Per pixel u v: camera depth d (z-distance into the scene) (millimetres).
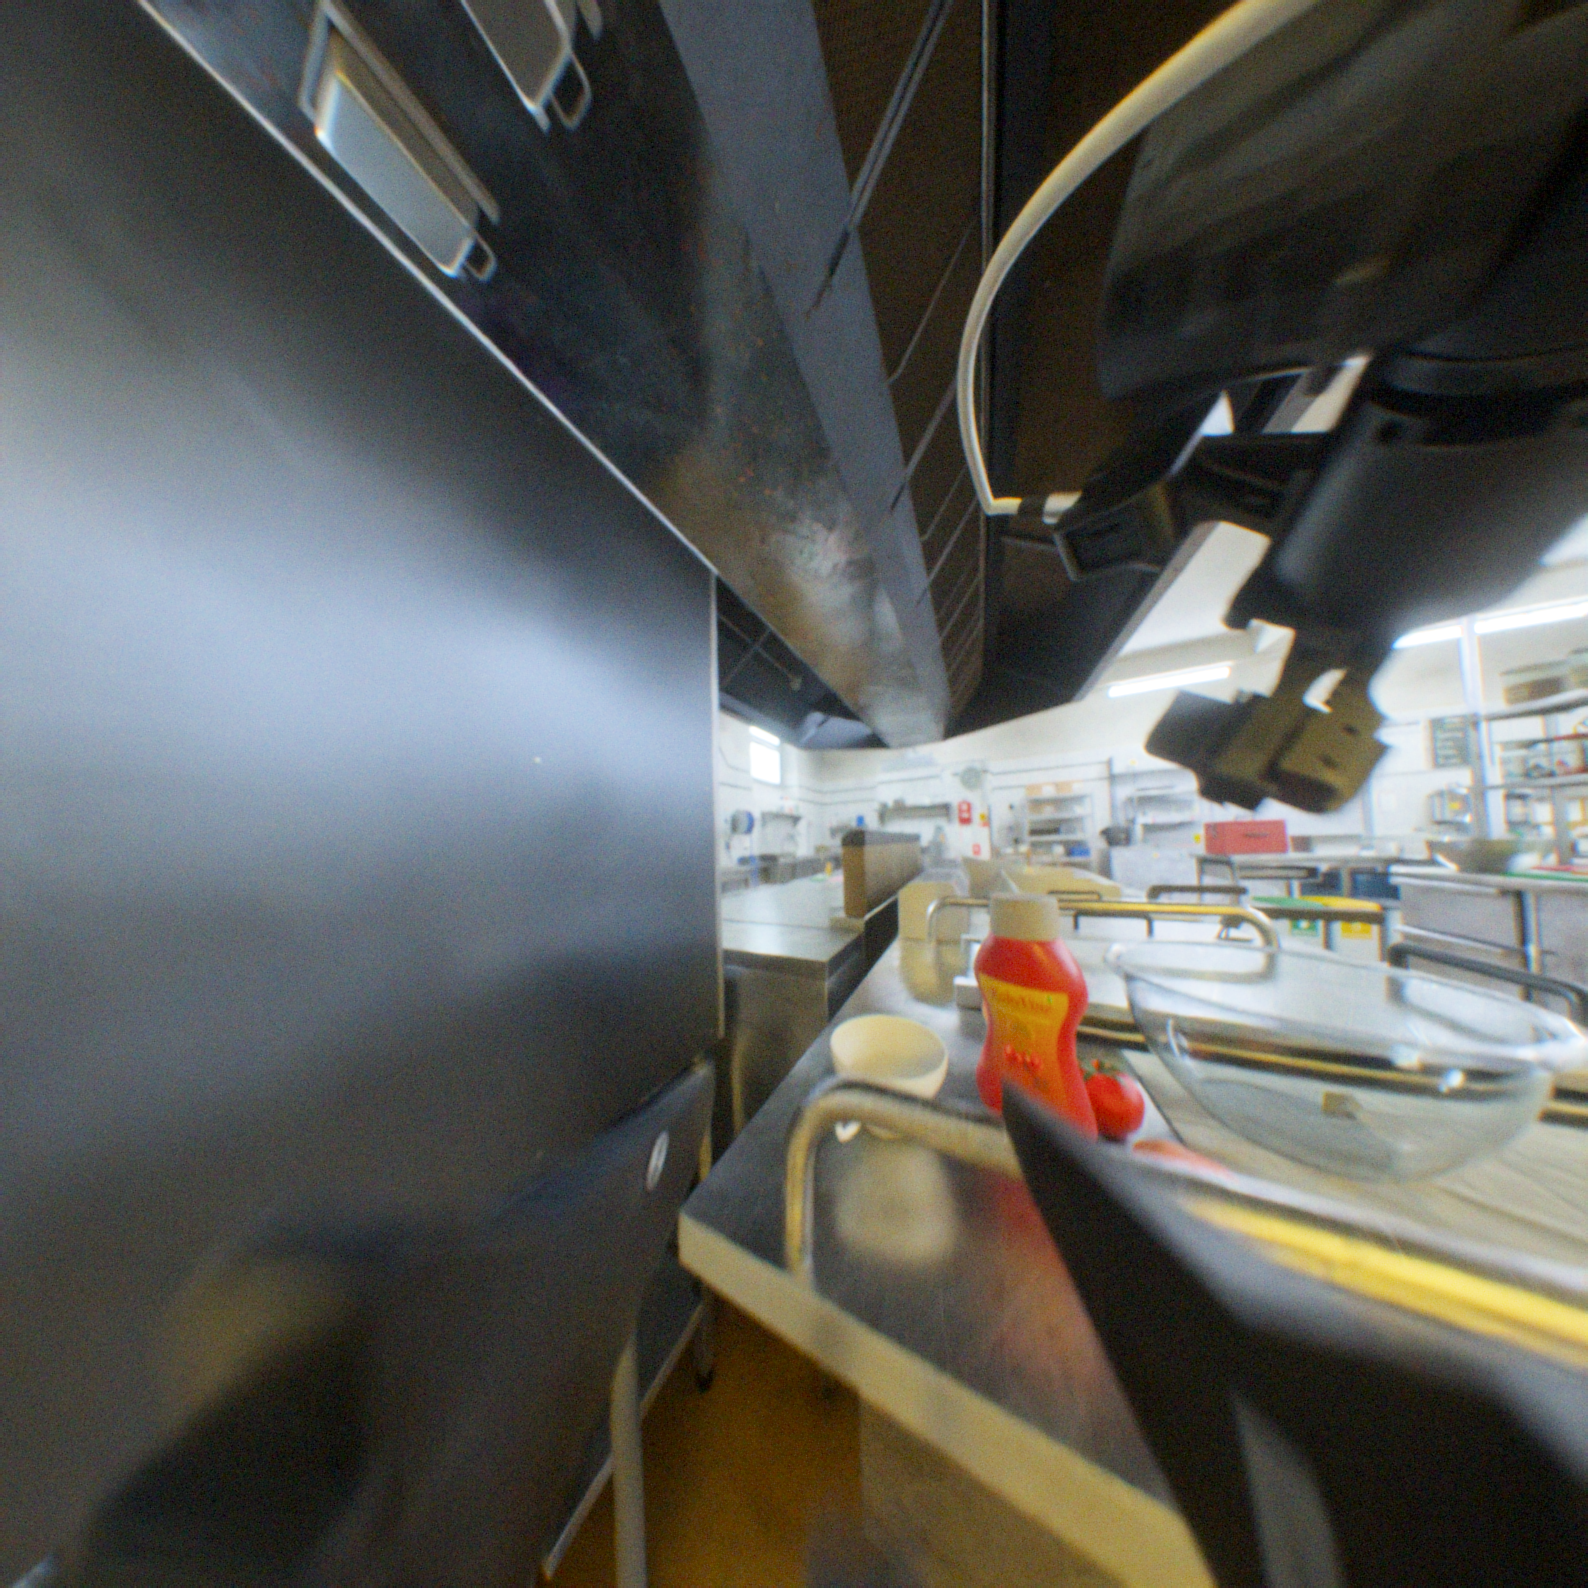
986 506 195
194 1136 279
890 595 1324
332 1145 339
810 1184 219
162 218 279
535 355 631
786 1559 614
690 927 782
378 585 382
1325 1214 122
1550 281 64
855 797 7909
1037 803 6282
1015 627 2619
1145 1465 140
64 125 248
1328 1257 117
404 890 392
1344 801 118
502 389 494
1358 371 94
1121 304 102
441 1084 412
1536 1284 101
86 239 254
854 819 7683
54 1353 232
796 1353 872
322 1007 338
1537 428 75
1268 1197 129
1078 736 6018
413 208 445
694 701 823
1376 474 93
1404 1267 110
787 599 1313
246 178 315
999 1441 155
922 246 698
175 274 284
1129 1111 281
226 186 305
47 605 240
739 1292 224
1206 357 100
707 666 868
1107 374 116
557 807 543
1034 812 6065
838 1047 354
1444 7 58
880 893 1221
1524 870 1529
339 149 404
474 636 457
